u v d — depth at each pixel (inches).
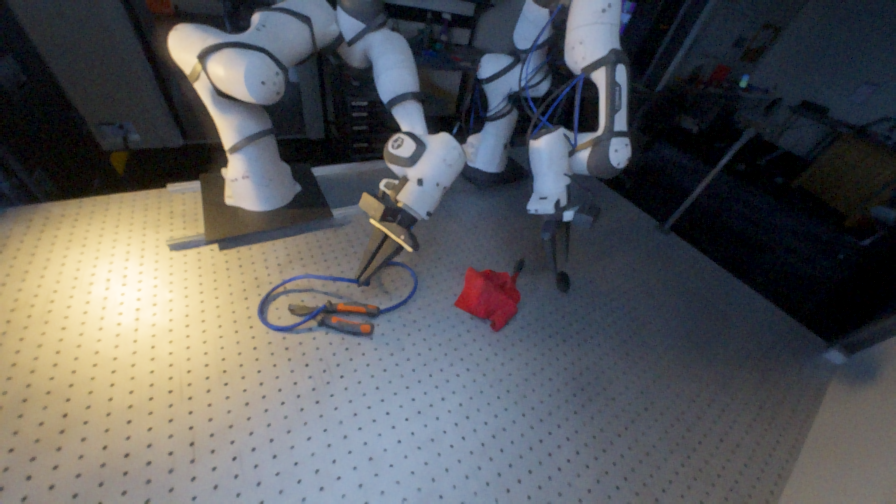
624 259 39.33
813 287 104.01
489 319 28.54
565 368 26.54
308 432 19.50
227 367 21.27
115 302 22.91
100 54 71.46
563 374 25.96
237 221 29.76
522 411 23.08
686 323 33.20
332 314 25.78
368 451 19.41
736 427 25.50
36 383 18.45
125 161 79.49
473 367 24.85
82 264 24.53
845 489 18.85
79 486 15.75
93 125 79.11
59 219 27.12
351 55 30.86
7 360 18.97
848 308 57.89
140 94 79.61
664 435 23.85
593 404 24.56
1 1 39.65
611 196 51.26
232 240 29.27
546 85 39.44
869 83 200.75
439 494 18.55
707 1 166.15
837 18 206.41
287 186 32.68
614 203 49.69
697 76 193.03
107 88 75.83
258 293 25.82
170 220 29.52
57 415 17.59
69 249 25.24
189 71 23.78
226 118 25.73
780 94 237.91
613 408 24.64
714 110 216.65
